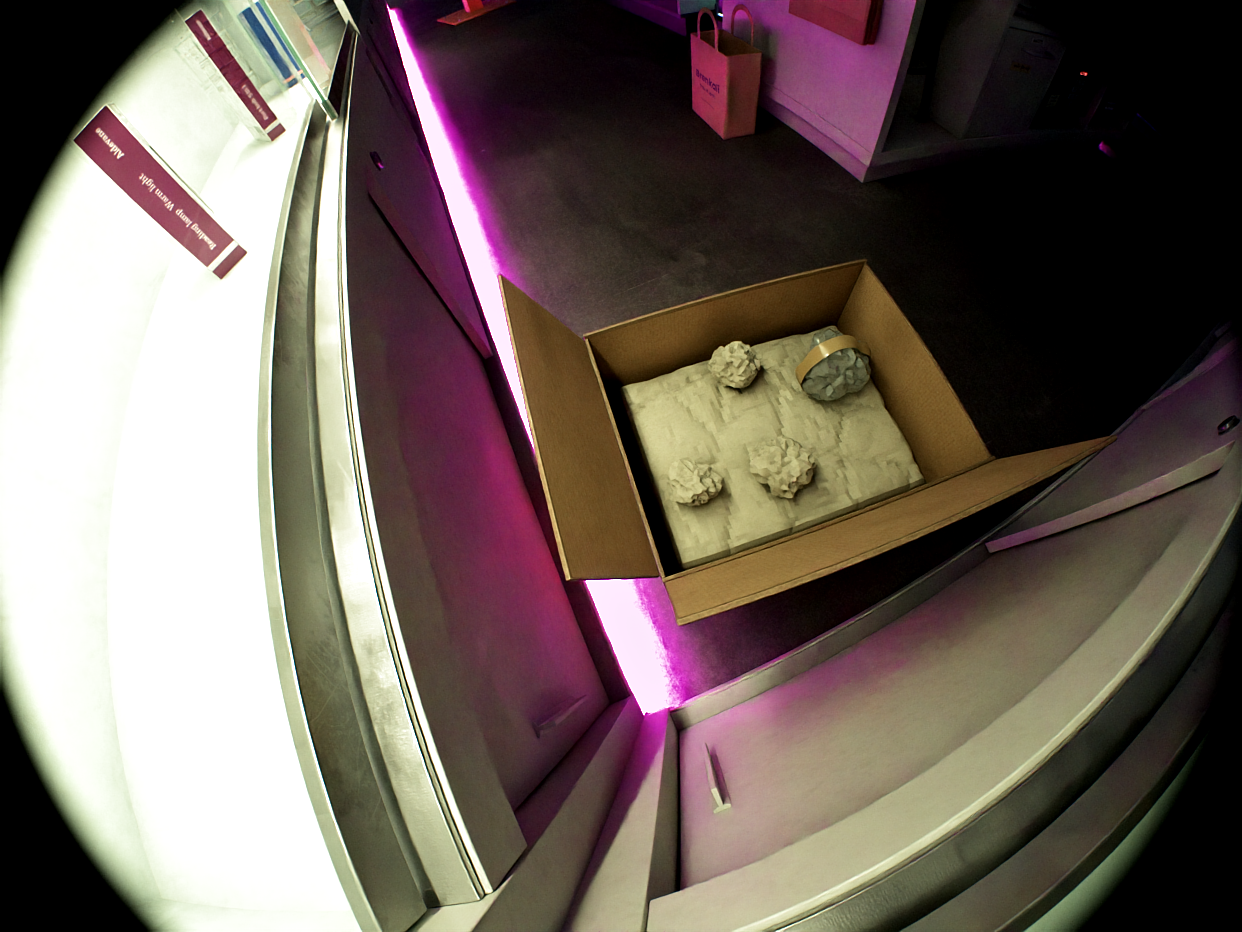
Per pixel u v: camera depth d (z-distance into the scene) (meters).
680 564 0.454
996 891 0.068
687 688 0.588
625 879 0.142
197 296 0.236
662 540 0.480
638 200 0.937
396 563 0.153
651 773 0.274
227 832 0.112
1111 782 0.070
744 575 0.273
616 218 0.923
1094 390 0.623
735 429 0.494
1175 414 0.309
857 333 0.513
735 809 0.219
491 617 0.281
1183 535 0.120
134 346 0.227
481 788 0.132
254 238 0.245
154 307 0.253
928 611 0.418
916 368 0.422
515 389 0.798
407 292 0.404
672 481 0.442
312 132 0.257
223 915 0.091
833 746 0.240
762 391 0.504
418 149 0.793
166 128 0.268
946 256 0.773
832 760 0.221
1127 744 0.080
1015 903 0.059
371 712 0.123
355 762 0.108
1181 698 0.070
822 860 0.107
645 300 0.825
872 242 0.808
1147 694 0.083
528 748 0.235
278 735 0.125
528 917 0.106
